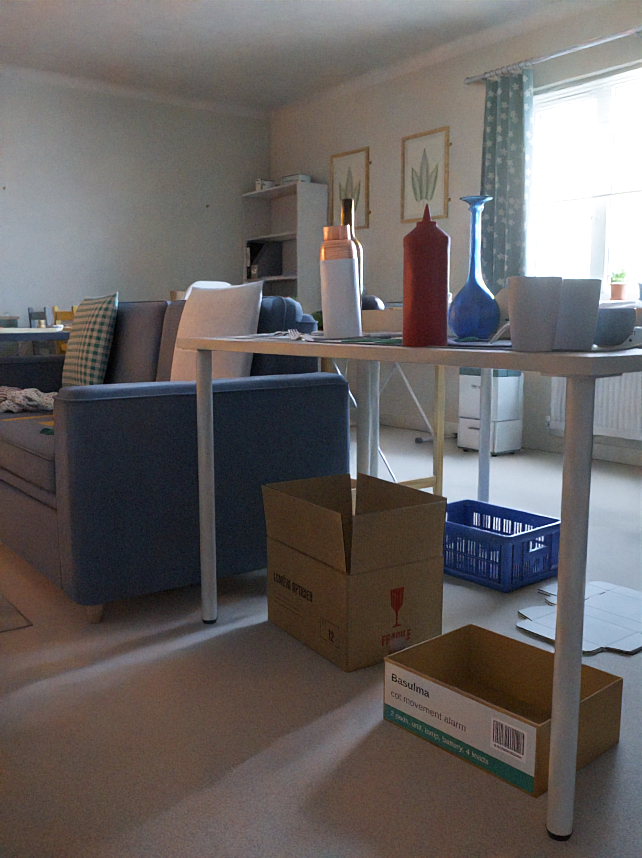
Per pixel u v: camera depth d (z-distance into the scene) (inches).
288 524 77.30
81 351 130.14
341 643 71.21
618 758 56.96
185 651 75.51
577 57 172.35
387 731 60.87
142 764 56.34
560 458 177.85
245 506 88.47
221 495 86.44
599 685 59.78
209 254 258.60
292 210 258.63
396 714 61.51
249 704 65.16
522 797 52.38
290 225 260.23
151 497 81.47
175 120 246.33
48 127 223.88
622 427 167.62
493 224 189.79
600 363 42.21
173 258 251.23
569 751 46.95
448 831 48.92
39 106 221.77
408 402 224.64
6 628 80.70
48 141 224.33
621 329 52.53
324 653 73.88
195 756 57.39
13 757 57.15
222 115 255.69
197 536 85.29
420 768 55.84
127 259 242.24
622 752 57.75
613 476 157.77
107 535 79.11
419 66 209.76
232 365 95.27
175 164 248.01
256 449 88.50
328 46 200.75
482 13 178.50
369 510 85.18
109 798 52.30
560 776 47.24
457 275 205.80
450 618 83.73
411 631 74.29
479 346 53.95
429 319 53.11
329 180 244.15
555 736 47.17
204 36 193.29
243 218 262.90
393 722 61.88
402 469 165.31
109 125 234.20
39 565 89.05
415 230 53.10
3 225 219.73
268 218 268.58
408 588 73.45
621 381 166.90
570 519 45.08
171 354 115.52
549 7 174.33
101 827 49.29
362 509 86.25
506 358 46.19
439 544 74.67
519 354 45.42
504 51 187.67
